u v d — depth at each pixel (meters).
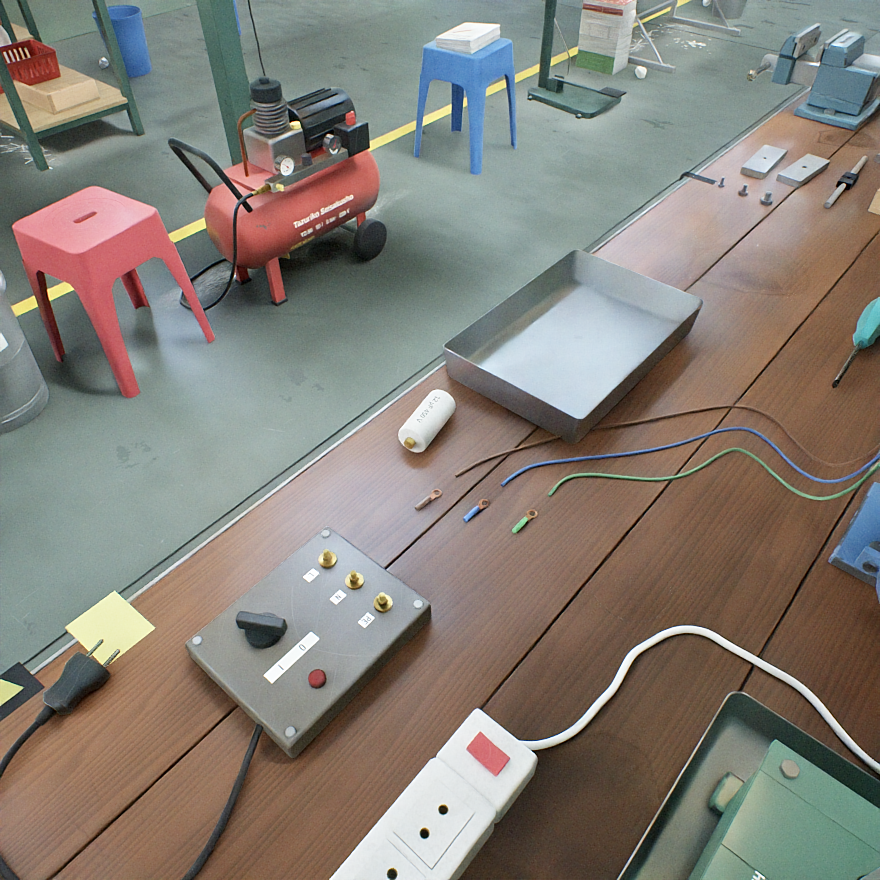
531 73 4.012
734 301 0.940
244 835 0.495
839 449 0.751
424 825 0.466
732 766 0.525
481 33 2.899
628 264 1.004
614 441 0.761
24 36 3.954
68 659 0.588
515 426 0.778
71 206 2.000
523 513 0.693
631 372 0.771
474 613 0.616
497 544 0.667
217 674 0.553
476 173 3.134
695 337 0.887
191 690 0.569
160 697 0.565
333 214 2.413
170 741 0.541
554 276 0.937
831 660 0.584
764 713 0.525
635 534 0.675
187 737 0.543
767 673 0.577
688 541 0.669
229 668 0.556
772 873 0.401
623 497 0.707
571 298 0.945
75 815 0.505
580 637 0.600
